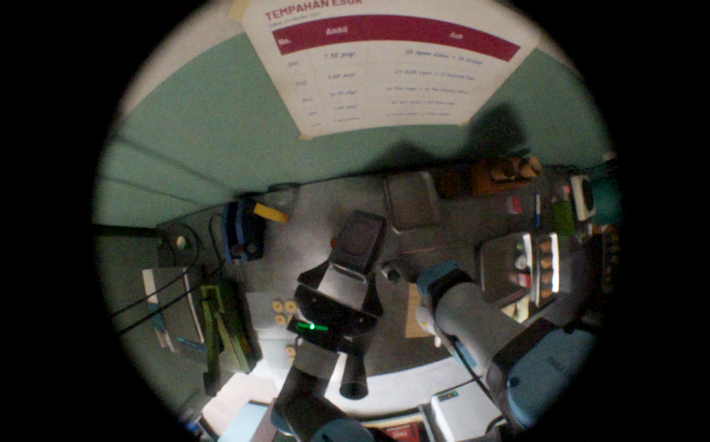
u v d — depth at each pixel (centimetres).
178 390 30.7
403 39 10.2
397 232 43.5
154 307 32.9
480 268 44.5
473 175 41.9
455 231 45.5
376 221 29.5
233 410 111.6
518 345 7.4
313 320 22.4
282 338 43.0
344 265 26.1
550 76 10.0
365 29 9.1
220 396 113.4
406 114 22.5
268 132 21.3
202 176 26.7
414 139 31.0
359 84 15.9
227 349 37.4
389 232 45.5
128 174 14.1
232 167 27.7
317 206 46.1
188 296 35.5
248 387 116.7
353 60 12.4
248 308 43.7
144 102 7.1
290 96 15.6
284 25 7.4
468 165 47.1
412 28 8.9
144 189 20.6
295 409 11.5
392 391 117.9
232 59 8.8
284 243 45.3
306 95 16.1
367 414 114.9
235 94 12.8
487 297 43.6
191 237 45.5
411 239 45.3
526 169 34.0
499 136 29.7
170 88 7.9
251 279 44.5
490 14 5.8
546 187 46.7
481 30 7.7
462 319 16.6
